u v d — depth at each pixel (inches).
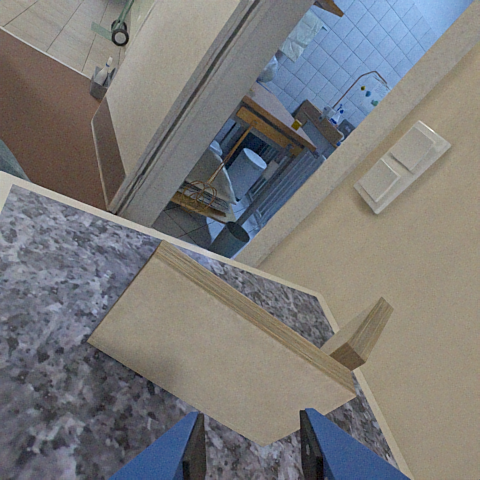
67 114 86.76
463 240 18.25
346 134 127.06
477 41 21.23
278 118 67.79
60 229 12.90
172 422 10.33
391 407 18.18
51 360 9.32
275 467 11.44
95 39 144.51
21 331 9.33
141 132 65.79
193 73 56.36
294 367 9.57
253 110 67.05
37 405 8.27
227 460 10.54
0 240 10.87
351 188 25.60
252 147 121.45
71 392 9.06
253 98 65.35
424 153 21.10
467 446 14.97
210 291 8.90
